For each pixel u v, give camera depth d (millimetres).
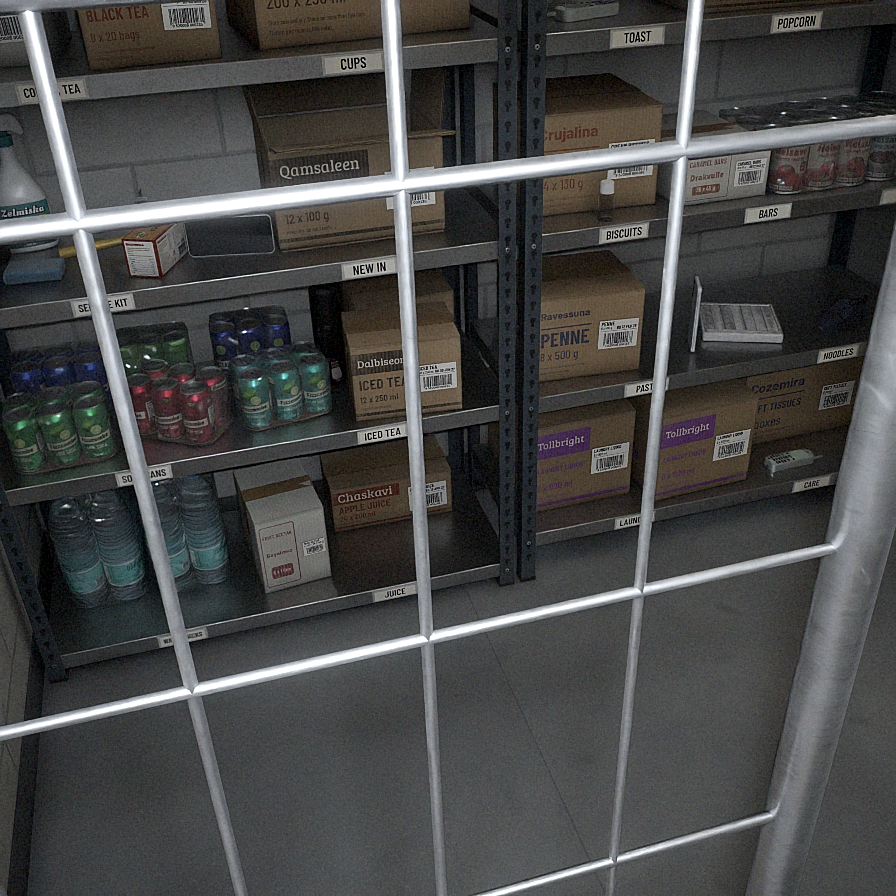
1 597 2013
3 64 1682
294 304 2420
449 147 2309
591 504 2504
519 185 2119
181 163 2175
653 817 1892
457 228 2043
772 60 2436
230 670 2251
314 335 2311
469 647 2289
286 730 2099
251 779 1995
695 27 239
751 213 2105
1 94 1600
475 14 2057
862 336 2406
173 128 2133
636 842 1847
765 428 2692
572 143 2014
